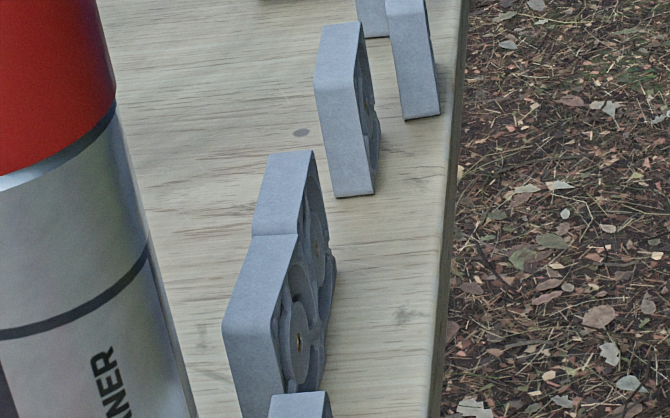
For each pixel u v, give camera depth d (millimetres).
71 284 391
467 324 1969
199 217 652
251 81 745
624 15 2597
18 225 379
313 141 690
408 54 677
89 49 382
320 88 624
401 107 704
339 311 584
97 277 395
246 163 683
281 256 525
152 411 418
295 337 523
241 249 628
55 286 389
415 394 537
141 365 413
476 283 2036
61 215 384
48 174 379
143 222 414
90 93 383
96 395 405
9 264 383
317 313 560
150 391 417
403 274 597
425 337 563
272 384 505
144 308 412
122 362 407
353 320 578
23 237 381
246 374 504
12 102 367
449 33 756
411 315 575
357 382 547
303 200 564
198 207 659
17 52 364
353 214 637
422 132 683
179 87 751
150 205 666
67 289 391
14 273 384
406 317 575
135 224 407
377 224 628
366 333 570
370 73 675
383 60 743
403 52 676
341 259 612
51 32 369
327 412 466
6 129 368
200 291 607
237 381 506
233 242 633
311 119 707
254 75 750
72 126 379
